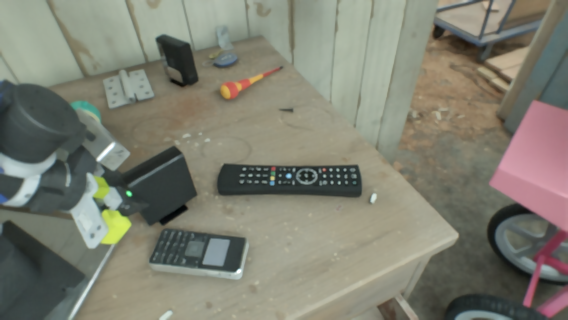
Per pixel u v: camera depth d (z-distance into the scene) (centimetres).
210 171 55.8
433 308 122.4
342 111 126.0
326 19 97.7
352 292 41.8
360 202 50.1
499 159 174.4
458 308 98.4
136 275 43.1
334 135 61.1
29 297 39.5
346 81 117.0
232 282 42.0
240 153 58.6
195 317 39.1
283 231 47.0
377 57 115.8
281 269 43.0
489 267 132.7
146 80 76.1
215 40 87.6
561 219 70.0
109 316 39.5
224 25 86.1
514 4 227.7
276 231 47.1
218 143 60.7
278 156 57.7
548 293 124.3
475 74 232.5
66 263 42.5
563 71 153.2
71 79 78.7
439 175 168.1
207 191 52.7
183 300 40.6
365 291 48.7
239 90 70.6
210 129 63.6
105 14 73.2
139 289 41.7
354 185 49.5
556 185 68.8
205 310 39.6
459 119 198.7
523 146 77.3
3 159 27.1
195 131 63.3
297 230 47.1
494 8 256.0
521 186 71.8
